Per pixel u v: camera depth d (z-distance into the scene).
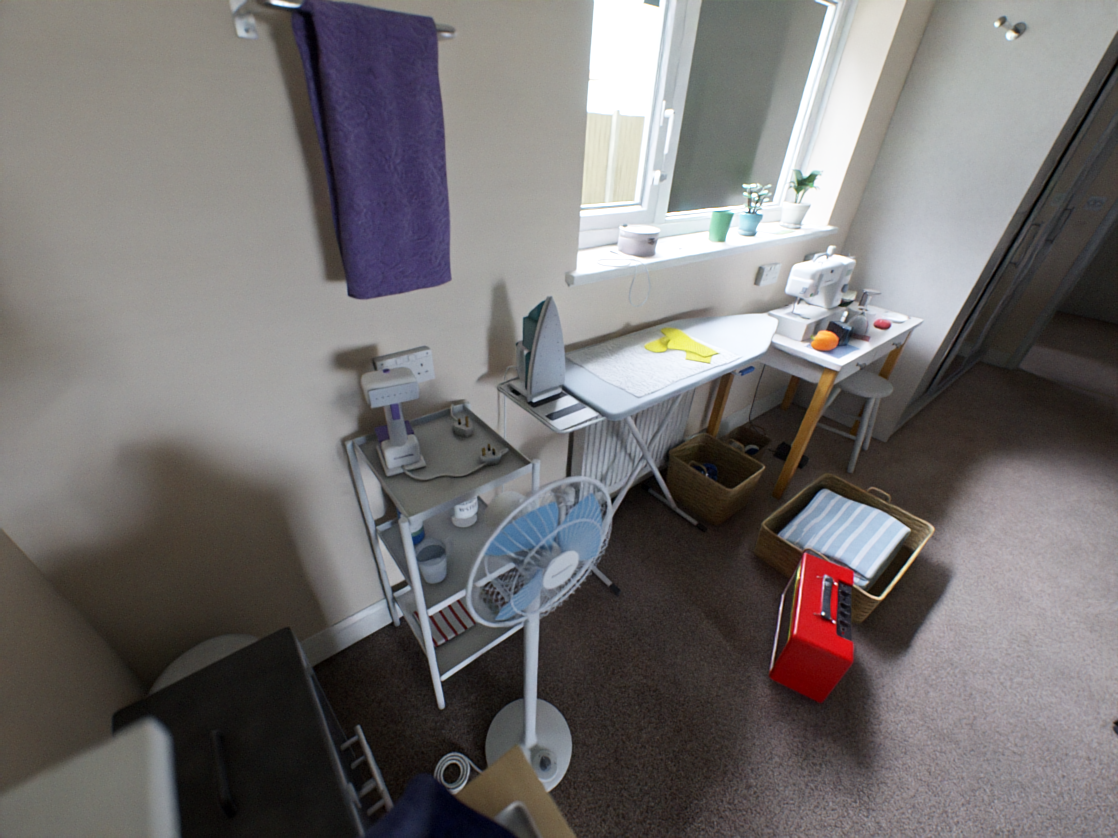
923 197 2.198
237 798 0.656
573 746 1.300
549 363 1.185
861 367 1.947
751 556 1.914
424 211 0.876
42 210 0.689
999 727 1.385
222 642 1.132
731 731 1.348
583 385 1.281
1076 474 2.485
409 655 1.505
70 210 0.706
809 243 2.274
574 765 1.262
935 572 1.879
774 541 1.811
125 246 0.763
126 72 0.678
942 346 2.683
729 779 1.247
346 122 0.735
